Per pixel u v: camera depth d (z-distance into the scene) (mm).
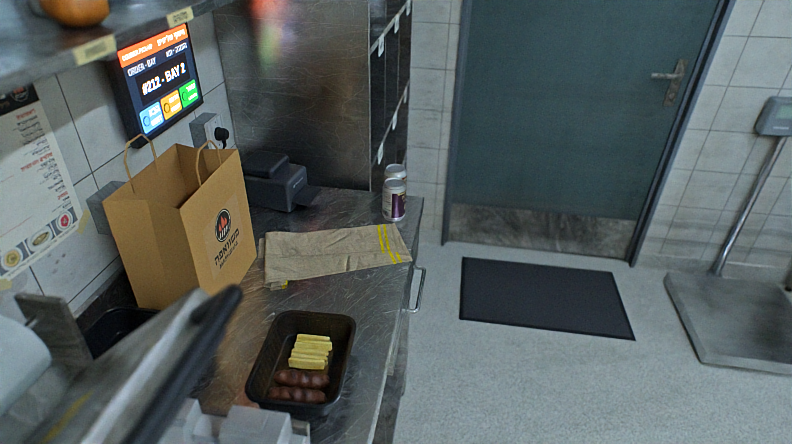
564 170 2546
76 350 749
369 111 1461
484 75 2350
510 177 2616
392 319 1098
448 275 2638
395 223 1416
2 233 825
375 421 906
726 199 2440
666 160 2399
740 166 2343
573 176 2556
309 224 1403
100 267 1055
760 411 1992
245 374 967
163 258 983
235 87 1487
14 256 851
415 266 1419
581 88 2313
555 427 1904
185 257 961
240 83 1477
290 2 1328
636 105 2316
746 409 1997
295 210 1462
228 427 727
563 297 2501
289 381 930
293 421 774
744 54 2089
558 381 2081
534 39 2230
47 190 901
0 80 501
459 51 2248
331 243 1325
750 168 2341
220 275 1083
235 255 1149
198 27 1325
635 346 2253
